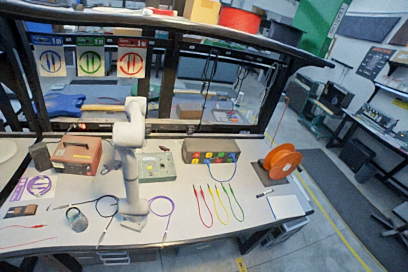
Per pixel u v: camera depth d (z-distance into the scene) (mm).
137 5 3462
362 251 1538
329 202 2039
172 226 748
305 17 824
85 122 959
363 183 2459
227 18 686
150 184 902
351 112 2730
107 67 3591
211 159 1074
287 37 759
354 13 2954
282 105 4331
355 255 1492
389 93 2517
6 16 454
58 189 737
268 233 1128
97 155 875
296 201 971
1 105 852
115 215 725
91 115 1242
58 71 761
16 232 549
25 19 469
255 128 1478
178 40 779
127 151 473
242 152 1253
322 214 1875
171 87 1022
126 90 1644
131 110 478
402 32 2329
